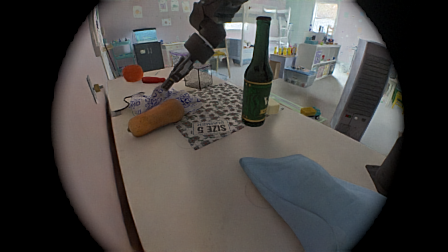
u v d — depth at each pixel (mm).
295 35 6197
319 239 128
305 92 2739
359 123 1463
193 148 305
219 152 298
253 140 329
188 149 304
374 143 1546
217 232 180
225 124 375
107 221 151
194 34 372
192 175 252
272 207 208
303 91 2778
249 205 211
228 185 238
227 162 277
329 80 3435
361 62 1209
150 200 212
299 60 3156
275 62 3296
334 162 276
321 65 3429
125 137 332
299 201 197
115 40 3194
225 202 214
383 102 2524
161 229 180
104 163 248
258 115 347
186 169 263
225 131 351
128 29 3354
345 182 213
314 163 217
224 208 207
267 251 161
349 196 169
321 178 195
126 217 234
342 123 1551
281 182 220
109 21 3016
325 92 2777
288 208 175
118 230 170
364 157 283
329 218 170
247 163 224
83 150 173
